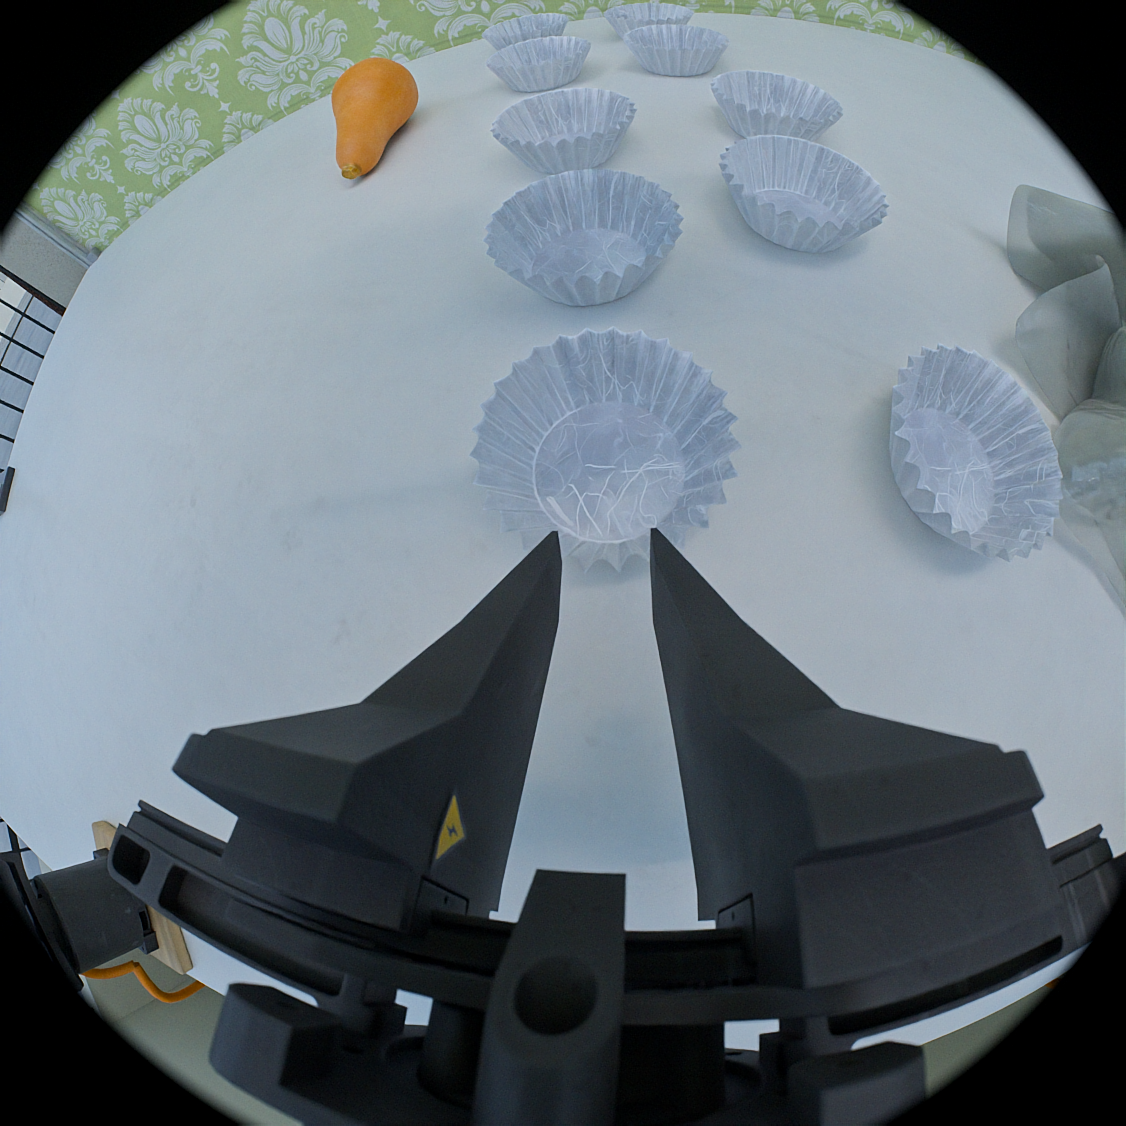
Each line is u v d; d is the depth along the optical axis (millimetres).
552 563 94
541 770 138
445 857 50
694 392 136
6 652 227
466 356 174
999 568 122
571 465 156
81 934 91
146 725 171
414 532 162
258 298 215
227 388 201
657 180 181
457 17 245
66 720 189
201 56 189
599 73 219
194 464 195
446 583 156
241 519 180
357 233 209
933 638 124
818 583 135
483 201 196
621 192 160
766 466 145
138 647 181
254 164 284
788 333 153
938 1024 84
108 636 189
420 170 215
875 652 127
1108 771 92
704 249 167
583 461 156
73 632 199
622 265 171
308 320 198
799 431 145
